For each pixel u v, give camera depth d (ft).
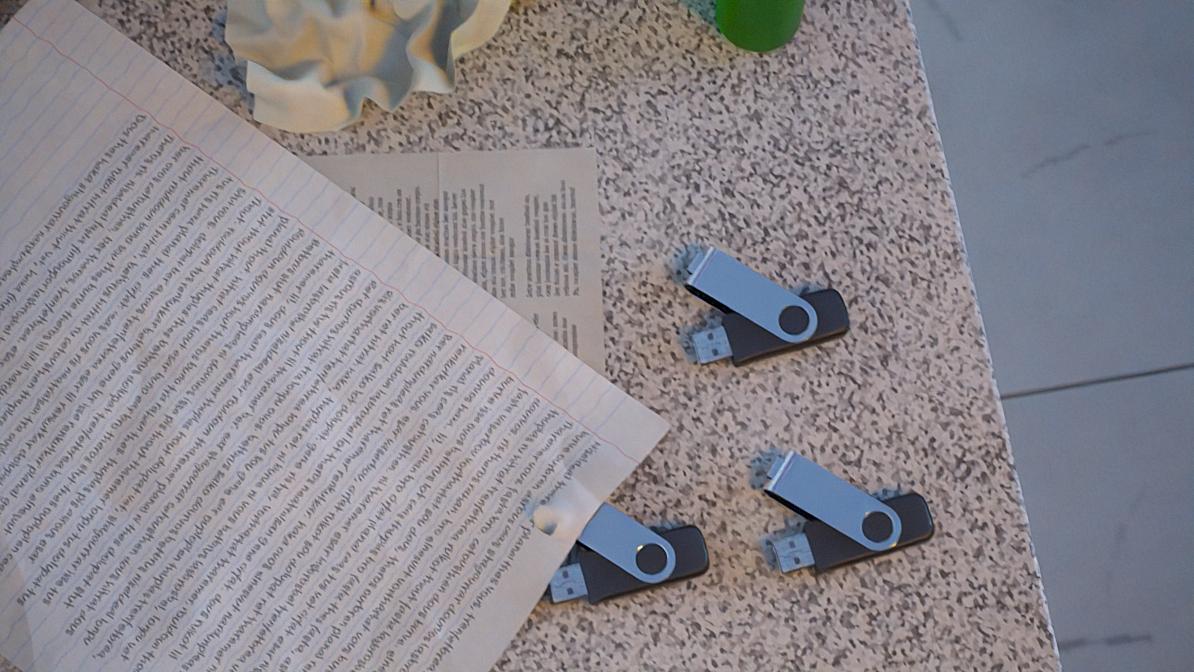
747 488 3.112
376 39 3.248
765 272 3.191
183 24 3.274
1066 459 6.183
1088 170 6.396
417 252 3.187
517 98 3.252
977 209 6.362
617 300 3.178
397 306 3.168
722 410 3.140
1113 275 6.318
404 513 3.093
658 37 3.279
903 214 3.216
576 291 3.179
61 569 3.067
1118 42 6.497
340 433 3.120
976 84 6.457
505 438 3.117
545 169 3.224
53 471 3.101
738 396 3.145
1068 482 6.166
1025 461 6.180
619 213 3.210
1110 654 6.049
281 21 3.242
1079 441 6.196
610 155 3.232
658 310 3.175
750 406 3.142
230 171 3.215
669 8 3.291
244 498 3.095
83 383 3.133
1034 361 6.252
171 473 3.102
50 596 3.057
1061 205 6.369
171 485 3.098
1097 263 6.327
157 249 3.184
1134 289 6.309
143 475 3.101
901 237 3.208
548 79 3.260
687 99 3.256
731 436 3.130
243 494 3.097
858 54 3.277
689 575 3.047
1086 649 6.051
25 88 3.243
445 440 3.119
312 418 3.125
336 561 3.075
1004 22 6.507
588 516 3.049
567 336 3.162
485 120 3.243
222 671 3.036
